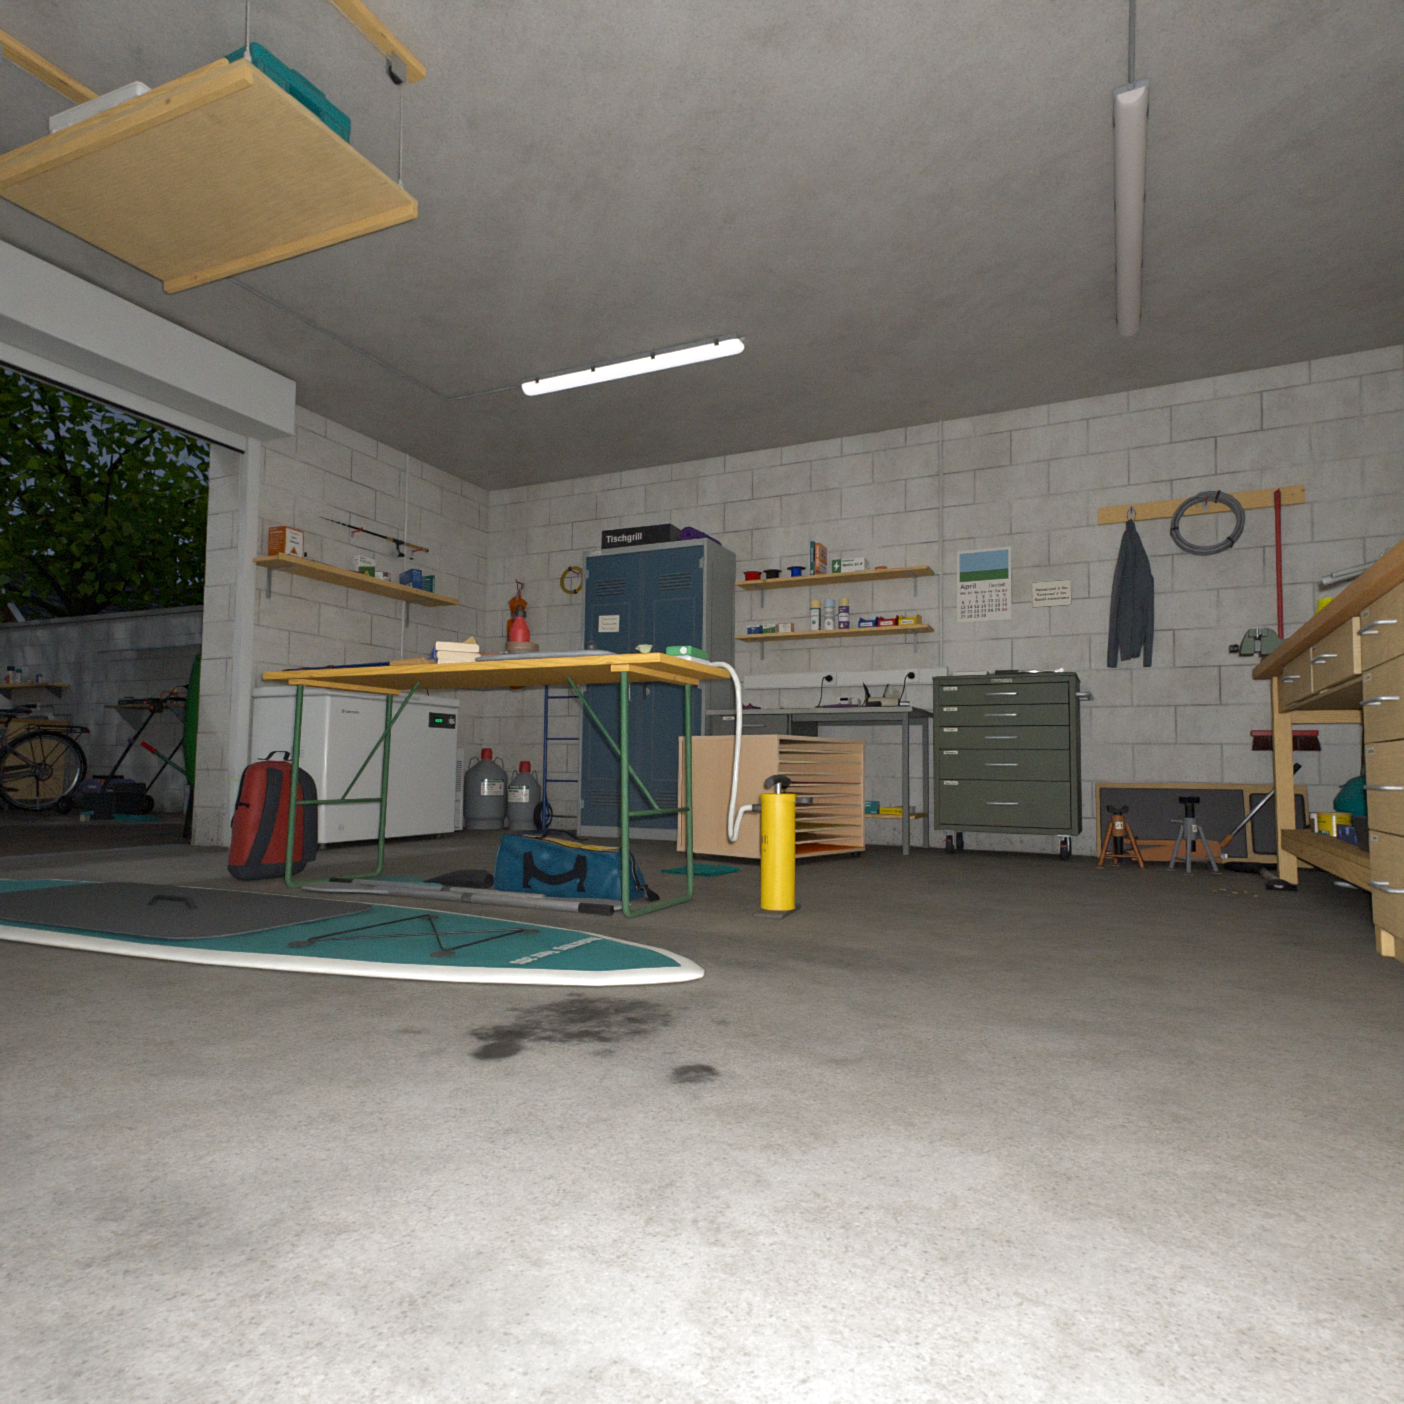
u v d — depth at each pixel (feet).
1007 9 8.235
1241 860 14.475
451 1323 2.316
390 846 15.821
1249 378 15.329
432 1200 2.951
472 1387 2.087
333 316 13.805
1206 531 15.432
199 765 15.991
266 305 13.541
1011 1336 2.298
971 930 8.069
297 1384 2.103
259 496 16.394
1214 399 15.526
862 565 17.430
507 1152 3.310
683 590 18.020
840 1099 3.872
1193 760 15.279
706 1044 4.608
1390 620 6.531
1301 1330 2.374
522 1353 2.202
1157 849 14.148
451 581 20.928
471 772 20.579
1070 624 16.243
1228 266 12.256
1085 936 7.888
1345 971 6.726
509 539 21.853
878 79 9.015
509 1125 3.555
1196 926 8.552
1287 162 10.257
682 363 14.578
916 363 15.045
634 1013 5.172
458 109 9.495
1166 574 15.642
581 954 6.370
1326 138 9.900
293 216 8.984
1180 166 10.289
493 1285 2.479
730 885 10.940
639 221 11.291
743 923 8.239
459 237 11.703
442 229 11.543
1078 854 15.934
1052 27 8.428
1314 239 11.686
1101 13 8.289
